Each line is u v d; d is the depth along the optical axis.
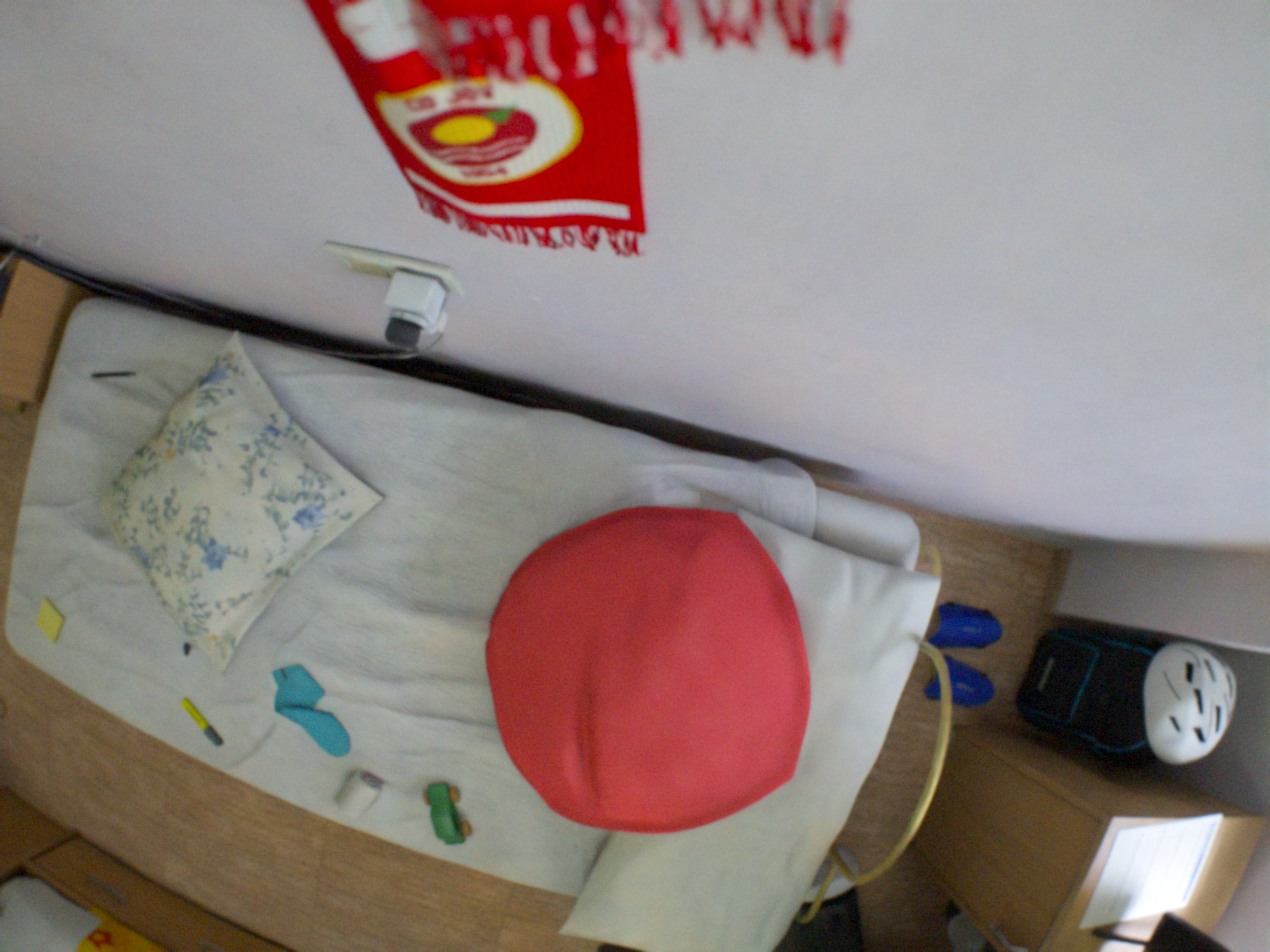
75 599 1.222
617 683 0.979
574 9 0.227
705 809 0.989
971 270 0.420
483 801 1.203
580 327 0.870
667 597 1.003
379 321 1.165
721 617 0.987
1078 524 1.248
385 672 1.212
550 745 1.014
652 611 0.993
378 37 0.265
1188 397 0.470
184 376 1.272
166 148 0.525
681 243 0.527
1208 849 0.892
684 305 0.677
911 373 0.676
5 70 0.360
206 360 1.274
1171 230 0.280
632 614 1.007
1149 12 0.161
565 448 1.251
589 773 1.008
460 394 1.294
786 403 0.978
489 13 0.222
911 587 1.144
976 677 1.621
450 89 0.321
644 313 0.739
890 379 0.719
